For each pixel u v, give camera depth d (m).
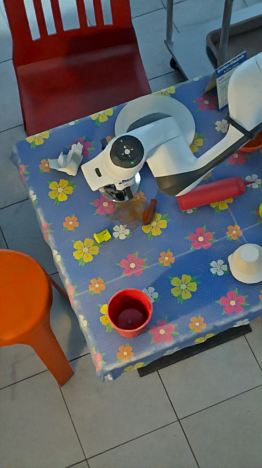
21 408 2.510
